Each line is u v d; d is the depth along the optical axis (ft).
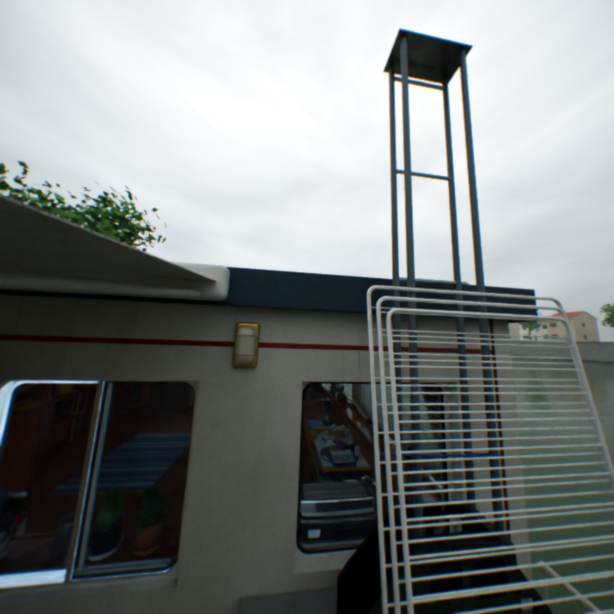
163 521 3.135
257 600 2.503
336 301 2.935
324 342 3.079
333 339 3.103
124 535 3.244
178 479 11.082
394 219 2.908
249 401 2.837
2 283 1.238
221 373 2.838
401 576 1.954
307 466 8.887
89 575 2.518
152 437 15.412
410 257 2.485
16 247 1.259
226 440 2.737
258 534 2.643
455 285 2.927
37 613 2.272
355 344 3.137
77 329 2.682
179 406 20.299
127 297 2.588
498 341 3.463
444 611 1.963
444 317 3.391
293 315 3.072
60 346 2.632
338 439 8.445
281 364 2.957
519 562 3.026
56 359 2.608
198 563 2.521
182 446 14.319
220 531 2.594
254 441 2.779
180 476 11.321
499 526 2.205
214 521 2.600
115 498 3.108
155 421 18.256
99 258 1.472
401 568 1.993
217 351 2.868
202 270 2.572
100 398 2.733
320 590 2.624
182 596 2.458
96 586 2.438
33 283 1.341
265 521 2.673
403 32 2.916
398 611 1.597
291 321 3.056
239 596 2.531
